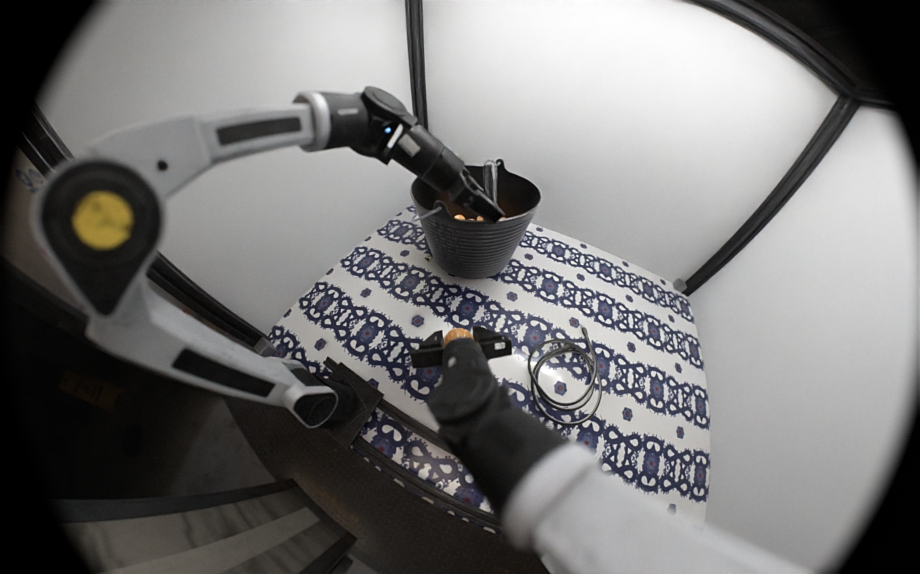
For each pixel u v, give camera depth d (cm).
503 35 31.9
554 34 27.5
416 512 66.4
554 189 60.9
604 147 43.6
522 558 51.6
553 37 28.2
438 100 53.5
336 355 40.8
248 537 23.5
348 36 25.3
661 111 28.8
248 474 60.9
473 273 52.1
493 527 21.2
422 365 26.9
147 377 70.3
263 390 14.5
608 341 44.6
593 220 61.4
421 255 61.6
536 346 43.4
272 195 32.7
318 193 43.3
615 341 44.5
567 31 25.7
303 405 18.3
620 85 29.9
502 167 53.2
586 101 37.1
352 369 39.2
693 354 40.6
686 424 29.4
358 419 31.0
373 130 17.4
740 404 22.2
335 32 22.6
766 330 21.4
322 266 54.0
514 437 8.5
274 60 17.9
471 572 47.9
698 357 39.8
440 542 57.6
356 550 50.2
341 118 13.1
